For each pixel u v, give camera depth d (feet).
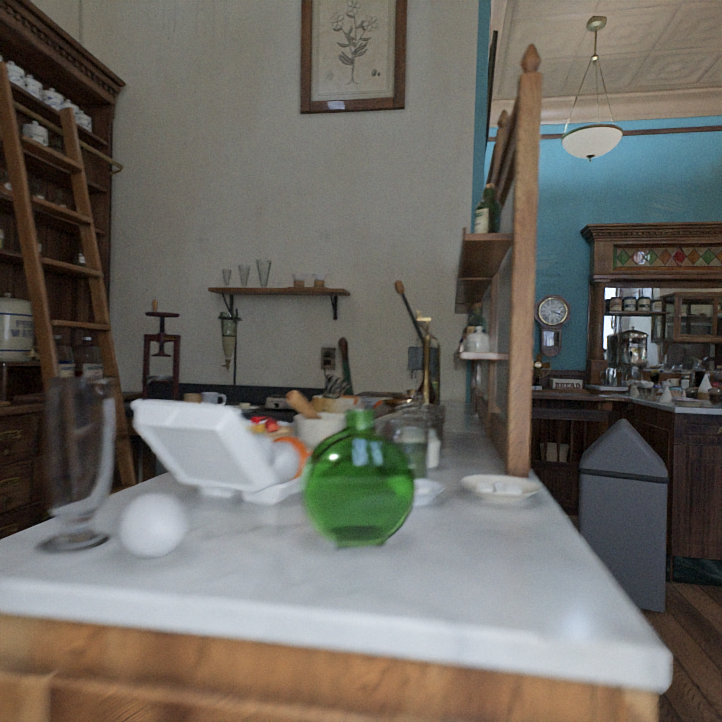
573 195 18.382
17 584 1.624
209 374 9.821
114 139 10.128
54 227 9.476
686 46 14.965
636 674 1.337
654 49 15.140
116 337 10.122
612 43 14.858
